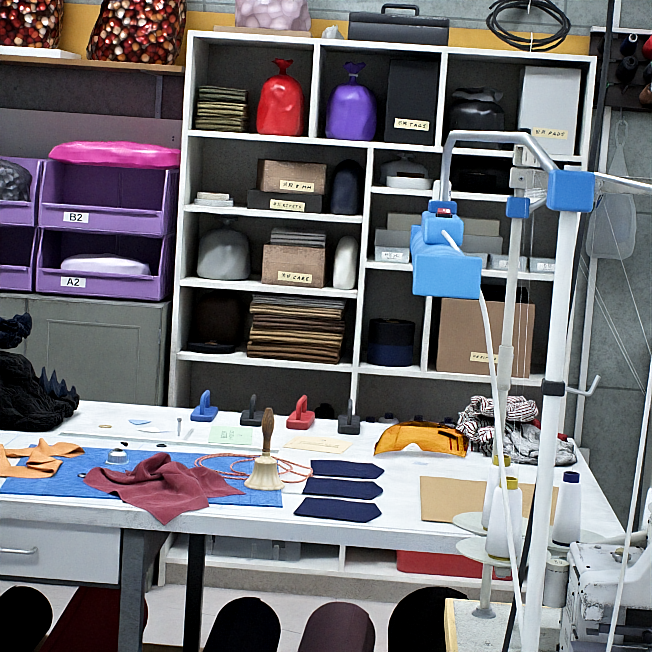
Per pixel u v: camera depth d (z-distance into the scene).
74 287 4.613
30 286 4.620
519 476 3.147
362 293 4.589
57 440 3.195
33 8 4.658
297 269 4.639
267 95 4.586
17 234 4.899
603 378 4.980
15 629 3.395
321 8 4.874
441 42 4.533
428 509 2.798
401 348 4.668
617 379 4.978
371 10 4.865
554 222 4.896
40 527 2.700
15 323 3.447
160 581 4.747
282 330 4.643
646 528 2.277
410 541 2.640
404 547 2.642
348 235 4.941
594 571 1.973
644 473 4.994
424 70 4.532
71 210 4.581
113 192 4.862
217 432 3.387
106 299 4.638
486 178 4.614
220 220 4.768
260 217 4.950
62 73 4.952
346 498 2.854
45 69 4.953
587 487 3.087
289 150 4.915
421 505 2.818
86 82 4.951
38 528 2.700
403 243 4.750
